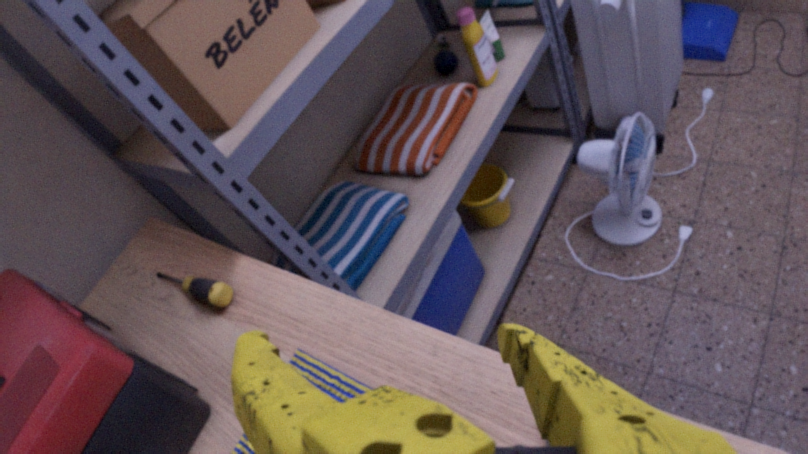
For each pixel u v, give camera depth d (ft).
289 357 1.722
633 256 4.420
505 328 0.442
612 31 4.180
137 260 2.654
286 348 1.754
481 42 3.725
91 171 2.665
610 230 4.614
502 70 4.046
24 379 1.337
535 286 4.693
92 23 1.450
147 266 2.561
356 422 0.221
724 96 5.051
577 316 4.312
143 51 1.896
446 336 1.500
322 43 2.297
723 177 4.472
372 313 1.683
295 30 2.317
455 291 4.197
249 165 2.073
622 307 4.171
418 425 0.221
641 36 4.061
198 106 2.095
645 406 0.304
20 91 2.273
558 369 0.357
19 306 1.687
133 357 1.555
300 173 3.942
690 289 3.984
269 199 3.747
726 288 3.840
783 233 3.870
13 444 1.175
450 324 4.232
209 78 1.999
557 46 4.475
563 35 4.439
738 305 3.710
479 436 0.208
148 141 2.563
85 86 2.540
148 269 2.536
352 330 1.675
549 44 4.382
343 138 4.246
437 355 1.472
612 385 0.334
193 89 1.973
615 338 4.032
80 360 1.293
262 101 2.177
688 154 4.817
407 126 3.834
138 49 1.902
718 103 5.031
